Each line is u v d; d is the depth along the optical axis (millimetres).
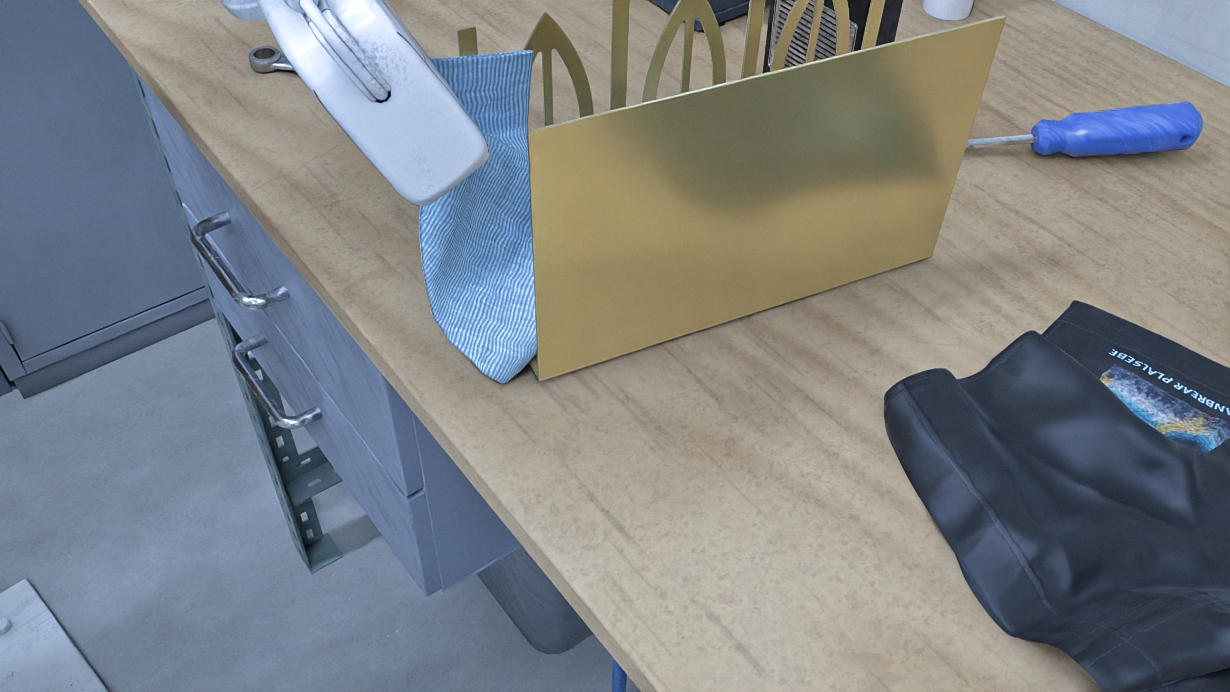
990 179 663
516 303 514
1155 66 759
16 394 1578
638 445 510
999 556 455
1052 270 604
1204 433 513
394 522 784
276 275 747
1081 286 595
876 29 589
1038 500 483
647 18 792
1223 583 458
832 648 438
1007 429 518
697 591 456
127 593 1351
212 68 732
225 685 1269
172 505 1446
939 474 485
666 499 489
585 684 1279
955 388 514
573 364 535
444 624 1330
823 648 438
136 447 1514
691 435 515
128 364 1624
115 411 1559
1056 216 638
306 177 650
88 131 1381
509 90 509
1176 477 490
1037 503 480
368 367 647
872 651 438
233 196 751
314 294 679
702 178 485
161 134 874
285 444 1264
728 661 433
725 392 535
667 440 513
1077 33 789
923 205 570
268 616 1333
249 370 857
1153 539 462
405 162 364
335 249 604
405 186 369
